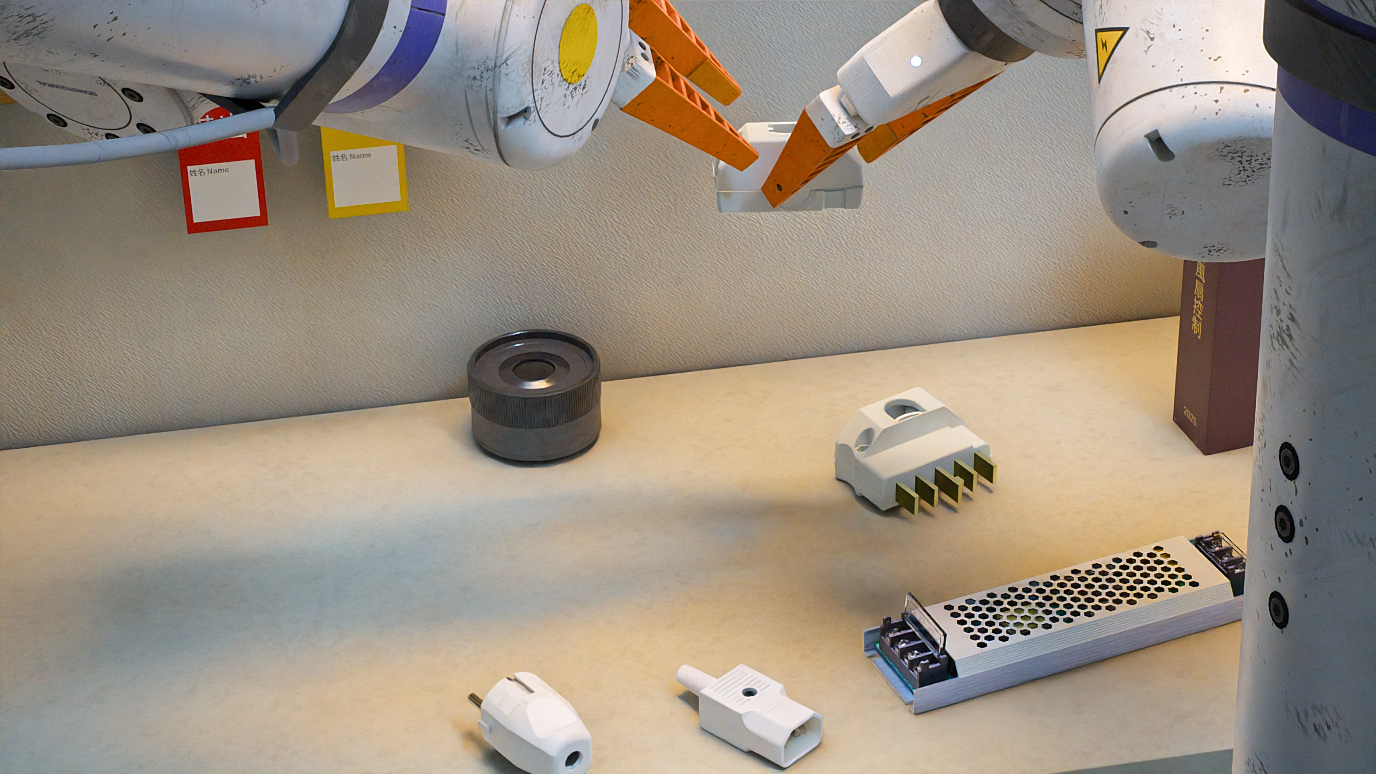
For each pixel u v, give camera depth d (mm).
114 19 952
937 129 1632
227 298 1607
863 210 1649
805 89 1606
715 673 1448
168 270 1593
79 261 1581
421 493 1582
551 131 1161
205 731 1419
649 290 1650
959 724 1412
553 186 1608
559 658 1461
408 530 1554
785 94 1605
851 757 1393
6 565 1536
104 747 1411
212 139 1040
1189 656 1451
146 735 1417
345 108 1125
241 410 1642
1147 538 1534
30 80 1225
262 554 1539
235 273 1600
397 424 1639
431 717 1425
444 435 1628
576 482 1588
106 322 1601
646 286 1648
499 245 1620
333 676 1453
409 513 1567
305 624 1488
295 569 1527
